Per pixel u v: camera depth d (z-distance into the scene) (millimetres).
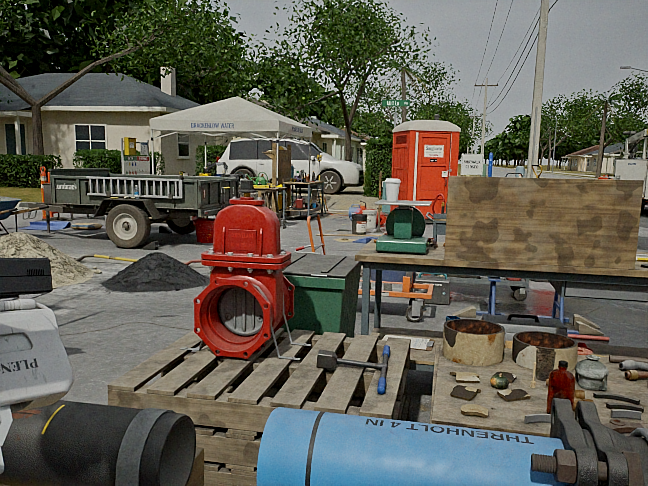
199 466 917
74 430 812
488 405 2339
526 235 3054
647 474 636
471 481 668
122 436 796
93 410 841
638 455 619
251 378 2534
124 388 2426
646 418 2260
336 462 700
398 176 13552
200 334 2765
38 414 838
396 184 3352
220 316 2907
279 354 2811
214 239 2848
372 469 691
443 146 12918
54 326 520
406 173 12953
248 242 2800
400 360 2801
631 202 2928
